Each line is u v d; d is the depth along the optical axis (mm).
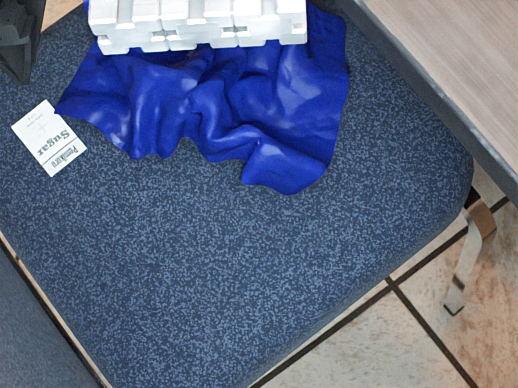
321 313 819
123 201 848
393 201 833
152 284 822
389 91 867
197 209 841
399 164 842
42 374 632
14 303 689
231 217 836
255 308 810
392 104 862
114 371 809
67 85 891
